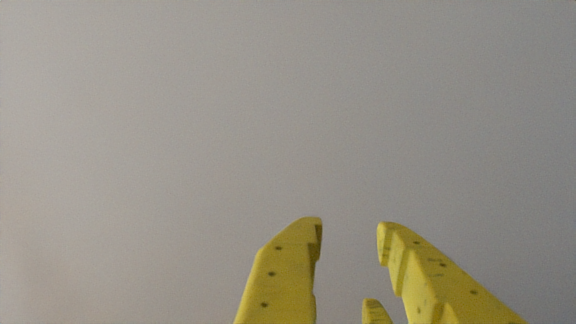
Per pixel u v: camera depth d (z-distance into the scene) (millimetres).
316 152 293
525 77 257
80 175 306
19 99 269
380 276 373
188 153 294
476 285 92
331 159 296
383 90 264
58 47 248
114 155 295
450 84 261
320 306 401
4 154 296
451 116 274
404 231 113
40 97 268
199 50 249
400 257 107
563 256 356
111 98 268
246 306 83
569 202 319
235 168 302
